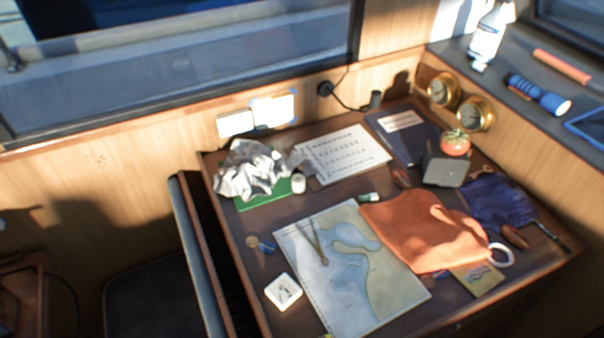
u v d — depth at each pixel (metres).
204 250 1.084
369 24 1.248
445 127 1.405
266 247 1.039
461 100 1.323
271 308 0.921
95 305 1.616
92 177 1.186
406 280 0.964
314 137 1.371
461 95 1.316
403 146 1.306
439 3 1.316
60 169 1.120
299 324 0.893
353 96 1.440
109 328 1.368
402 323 0.892
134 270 1.534
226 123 1.224
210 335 0.928
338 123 1.427
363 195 1.157
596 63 1.301
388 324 0.891
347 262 1.002
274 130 1.383
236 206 1.147
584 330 1.145
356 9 1.184
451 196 1.168
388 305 0.917
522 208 1.108
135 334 1.353
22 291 1.158
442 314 0.907
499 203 1.138
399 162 1.276
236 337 0.911
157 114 1.122
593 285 1.072
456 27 1.430
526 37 1.440
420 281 0.966
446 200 1.157
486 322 1.208
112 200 1.279
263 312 0.914
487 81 1.227
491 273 0.975
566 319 1.195
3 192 1.091
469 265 0.991
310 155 1.297
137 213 1.367
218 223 1.345
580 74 1.204
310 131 1.395
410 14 1.294
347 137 1.362
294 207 1.142
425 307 0.919
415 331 0.858
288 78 1.249
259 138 1.370
